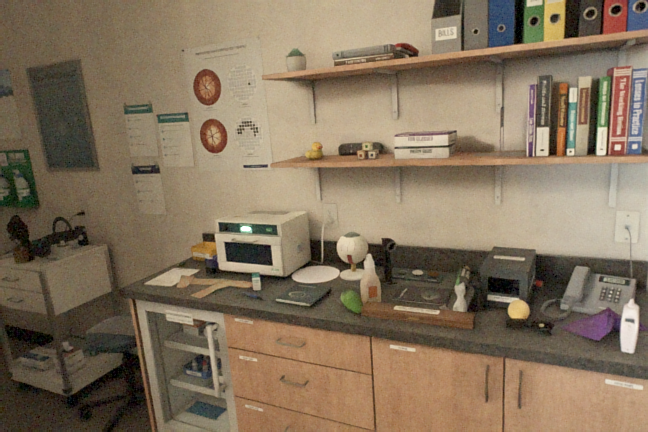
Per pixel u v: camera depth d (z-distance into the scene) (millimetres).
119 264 2894
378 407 1612
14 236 2559
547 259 1769
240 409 1914
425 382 1509
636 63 1527
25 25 2767
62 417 2590
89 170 2794
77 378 2661
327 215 2160
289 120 2138
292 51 1876
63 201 2992
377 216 2056
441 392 1492
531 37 1415
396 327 1499
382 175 2002
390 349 1537
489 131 1773
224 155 2345
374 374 1588
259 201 2317
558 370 1314
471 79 1758
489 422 1443
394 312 1542
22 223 2562
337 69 1698
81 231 2768
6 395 2848
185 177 2493
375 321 1552
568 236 1736
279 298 1756
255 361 1816
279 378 1781
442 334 1432
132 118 2561
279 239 1950
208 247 2446
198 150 2410
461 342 1396
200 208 2497
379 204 2039
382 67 1673
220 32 2191
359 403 1643
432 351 1472
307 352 1693
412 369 1519
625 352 1261
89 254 2702
